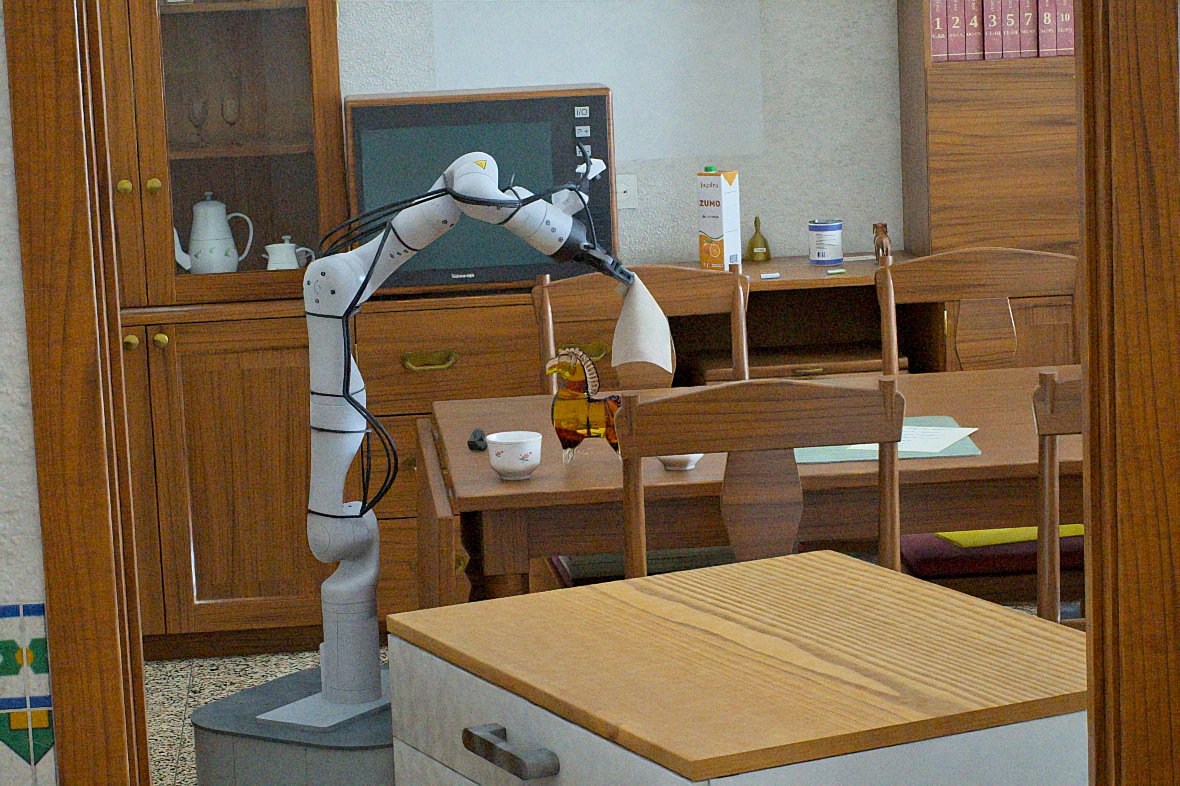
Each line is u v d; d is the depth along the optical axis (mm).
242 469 6658
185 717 6264
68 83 2702
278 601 6709
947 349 6761
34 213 2717
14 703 2788
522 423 5089
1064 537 5437
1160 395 2838
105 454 2757
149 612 6686
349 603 5060
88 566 2769
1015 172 6847
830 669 3275
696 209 7125
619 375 5645
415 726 3572
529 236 4889
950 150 6826
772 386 4217
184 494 6653
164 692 6477
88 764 2797
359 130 6566
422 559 5165
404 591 6731
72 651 2780
